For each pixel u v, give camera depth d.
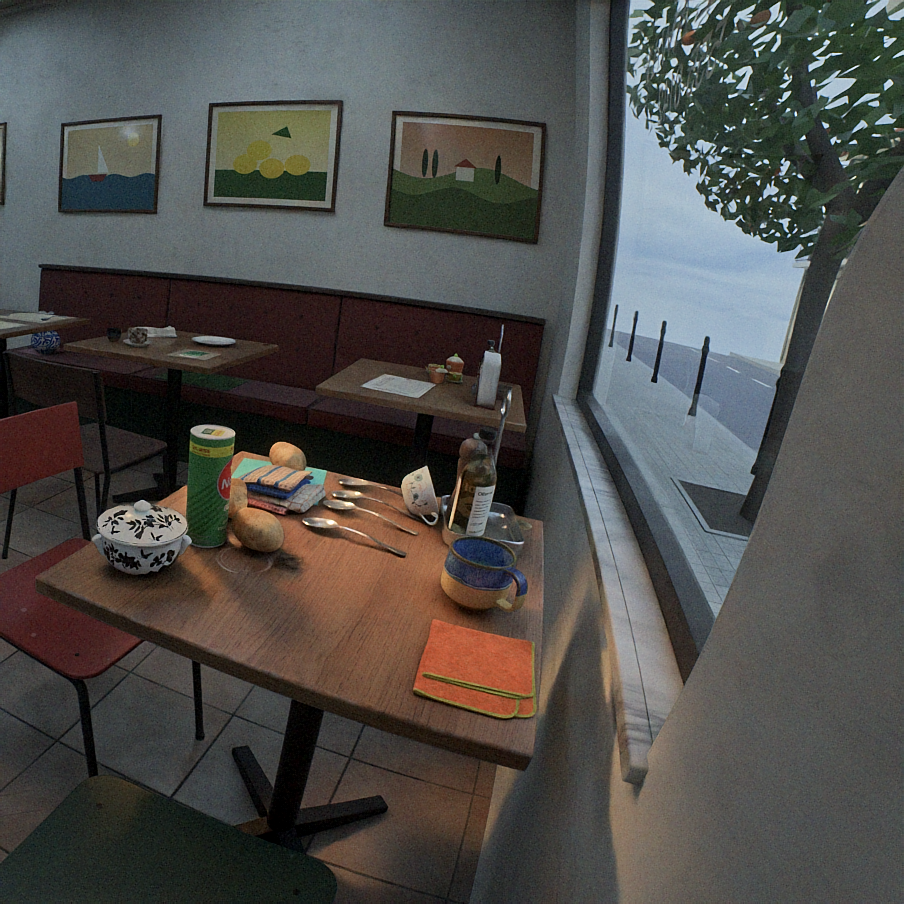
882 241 0.301
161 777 1.319
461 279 2.815
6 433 1.320
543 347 2.693
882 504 0.264
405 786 1.289
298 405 2.919
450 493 2.679
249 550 0.918
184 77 3.235
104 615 0.757
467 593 0.747
